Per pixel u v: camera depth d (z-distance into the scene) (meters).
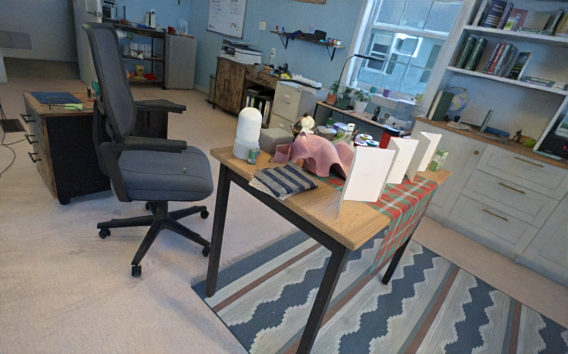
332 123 3.288
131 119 1.504
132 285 1.336
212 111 4.184
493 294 1.795
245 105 3.920
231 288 1.429
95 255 1.446
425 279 1.791
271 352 1.182
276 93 3.213
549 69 2.131
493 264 2.104
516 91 2.280
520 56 2.177
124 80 1.422
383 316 1.465
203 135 3.246
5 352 0.997
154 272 1.427
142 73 4.658
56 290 1.238
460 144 2.249
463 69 2.258
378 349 1.293
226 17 4.358
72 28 5.002
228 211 2.022
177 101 4.281
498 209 2.159
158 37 4.331
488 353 1.394
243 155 1.002
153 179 1.282
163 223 1.597
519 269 2.115
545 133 2.009
